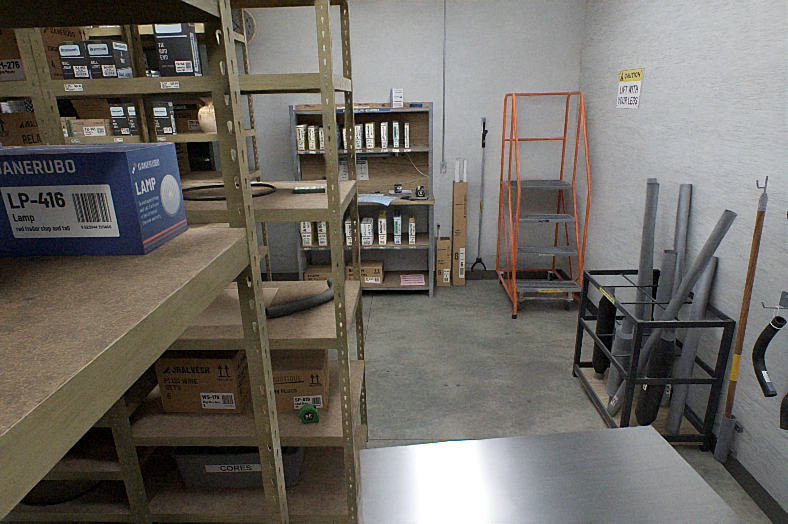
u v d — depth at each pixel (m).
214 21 0.638
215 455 2.121
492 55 4.253
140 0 0.633
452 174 4.590
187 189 2.020
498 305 4.288
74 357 0.357
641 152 3.173
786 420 1.847
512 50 4.235
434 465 1.158
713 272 2.400
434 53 4.263
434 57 4.273
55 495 2.192
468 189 4.630
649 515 1.005
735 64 2.258
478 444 1.224
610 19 3.626
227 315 2.002
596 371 3.012
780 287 2.001
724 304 2.358
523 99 4.359
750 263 2.051
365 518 1.015
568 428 2.674
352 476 1.982
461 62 4.279
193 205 1.732
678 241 2.630
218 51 0.650
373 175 4.610
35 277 0.530
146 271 0.541
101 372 0.365
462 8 4.144
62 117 3.211
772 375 2.052
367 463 1.170
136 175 0.583
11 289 0.497
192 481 2.188
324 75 1.501
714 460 2.414
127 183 0.573
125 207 0.582
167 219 0.654
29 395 0.311
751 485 2.181
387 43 4.250
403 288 4.482
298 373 2.026
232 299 2.165
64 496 2.186
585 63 4.142
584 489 1.076
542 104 4.367
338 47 4.273
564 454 1.183
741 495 2.200
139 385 2.148
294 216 1.648
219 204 1.738
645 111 3.113
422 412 2.843
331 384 2.284
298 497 2.147
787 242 1.962
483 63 4.276
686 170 2.664
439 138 4.490
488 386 3.084
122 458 1.991
